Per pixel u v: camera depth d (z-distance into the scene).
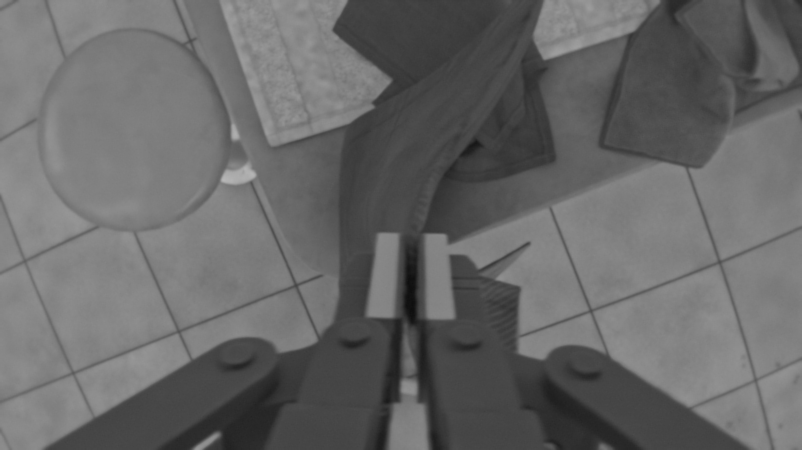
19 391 1.293
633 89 0.419
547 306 1.203
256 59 0.439
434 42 0.417
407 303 0.125
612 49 0.428
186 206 0.766
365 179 0.345
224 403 0.079
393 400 0.109
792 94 0.423
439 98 0.280
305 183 0.451
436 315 0.099
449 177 0.443
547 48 0.426
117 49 0.749
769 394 1.196
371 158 0.355
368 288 0.113
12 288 1.266
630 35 0.426
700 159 0.431
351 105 0.439
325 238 0.455
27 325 1.273
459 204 0.446
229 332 1.247
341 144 0.446
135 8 1.184
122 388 1.275
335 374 0.084
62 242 1.247
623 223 1.176
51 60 1.205
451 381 0.082
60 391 1.286
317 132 0.443
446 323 0.095
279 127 0.443
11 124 1.225
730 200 1.159
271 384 0.086
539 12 0.279
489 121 0.430
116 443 0.071
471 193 0.445
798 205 1.151
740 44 0.375
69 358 1.275
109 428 0.074
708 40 0.375
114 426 0.074
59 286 1.258
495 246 1.195
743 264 1.171
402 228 0.160
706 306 1.185
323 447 0.065
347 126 0.415
